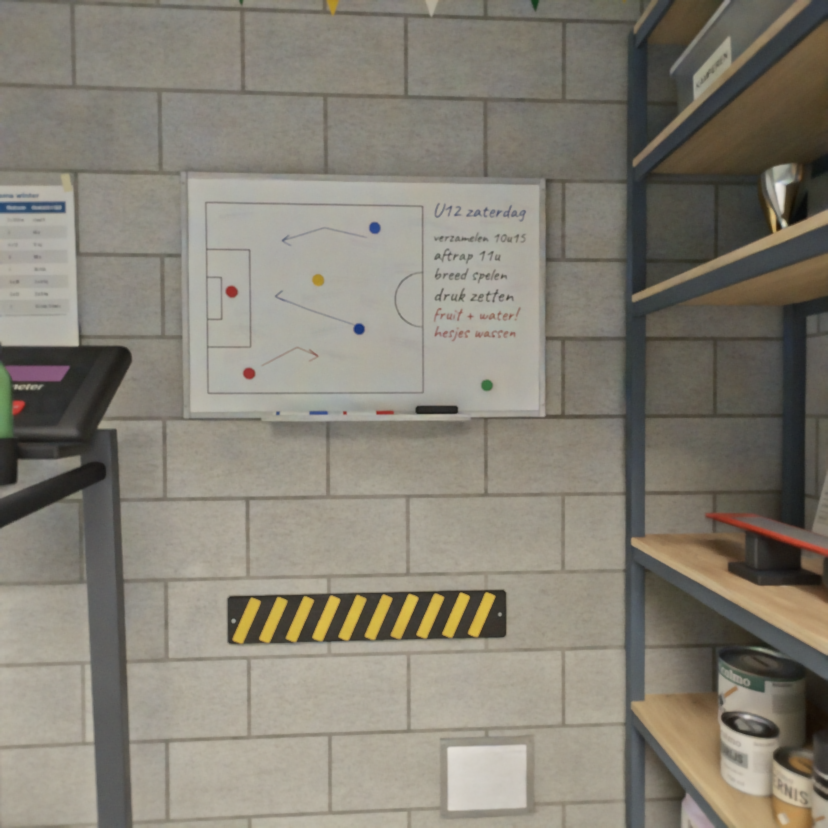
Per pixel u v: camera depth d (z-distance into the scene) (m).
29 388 1.196
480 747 1.543
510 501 1.541
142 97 1.470
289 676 1.516
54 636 1.481
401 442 1.522
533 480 1.544
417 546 1.529
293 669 1.517
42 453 1.026
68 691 1.485
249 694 1.511
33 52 1.453
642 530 1.498
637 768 1.509
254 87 1.485
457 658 1.541
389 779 1.536
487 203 1.513
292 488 1.508
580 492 1.552
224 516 1.500
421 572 1.531
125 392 1.480
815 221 0.862
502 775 1.544
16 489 1.469
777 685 1.296
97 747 1.246
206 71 1.478
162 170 1.476
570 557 1.553
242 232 1.479
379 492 1.521
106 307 1.474
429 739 1.540
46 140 1.459
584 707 1.563
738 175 1.561
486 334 1.519
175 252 1.481
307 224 1.487
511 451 1.539
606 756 1.568
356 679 1.526
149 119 1.472
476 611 1.523
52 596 1.479
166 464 1.489
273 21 1.485
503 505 1.541
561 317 1.541
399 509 1.525
